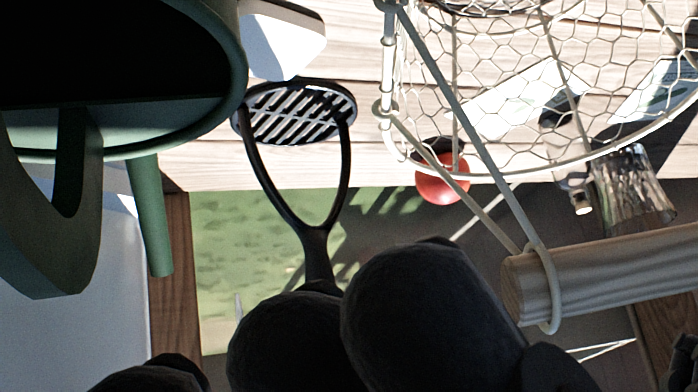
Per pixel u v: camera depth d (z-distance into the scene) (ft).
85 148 0.710
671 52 1.963
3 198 0.473
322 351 0.229
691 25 1.847
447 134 2.105
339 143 1.989
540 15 1.591
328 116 1.820
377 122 1.925
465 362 0.187
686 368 0.956
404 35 1.237
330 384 0.227
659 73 2.053
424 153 1.090
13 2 0.857
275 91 1.620
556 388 0.198
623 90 2.118
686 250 0.928
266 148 1.909
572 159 1.586
